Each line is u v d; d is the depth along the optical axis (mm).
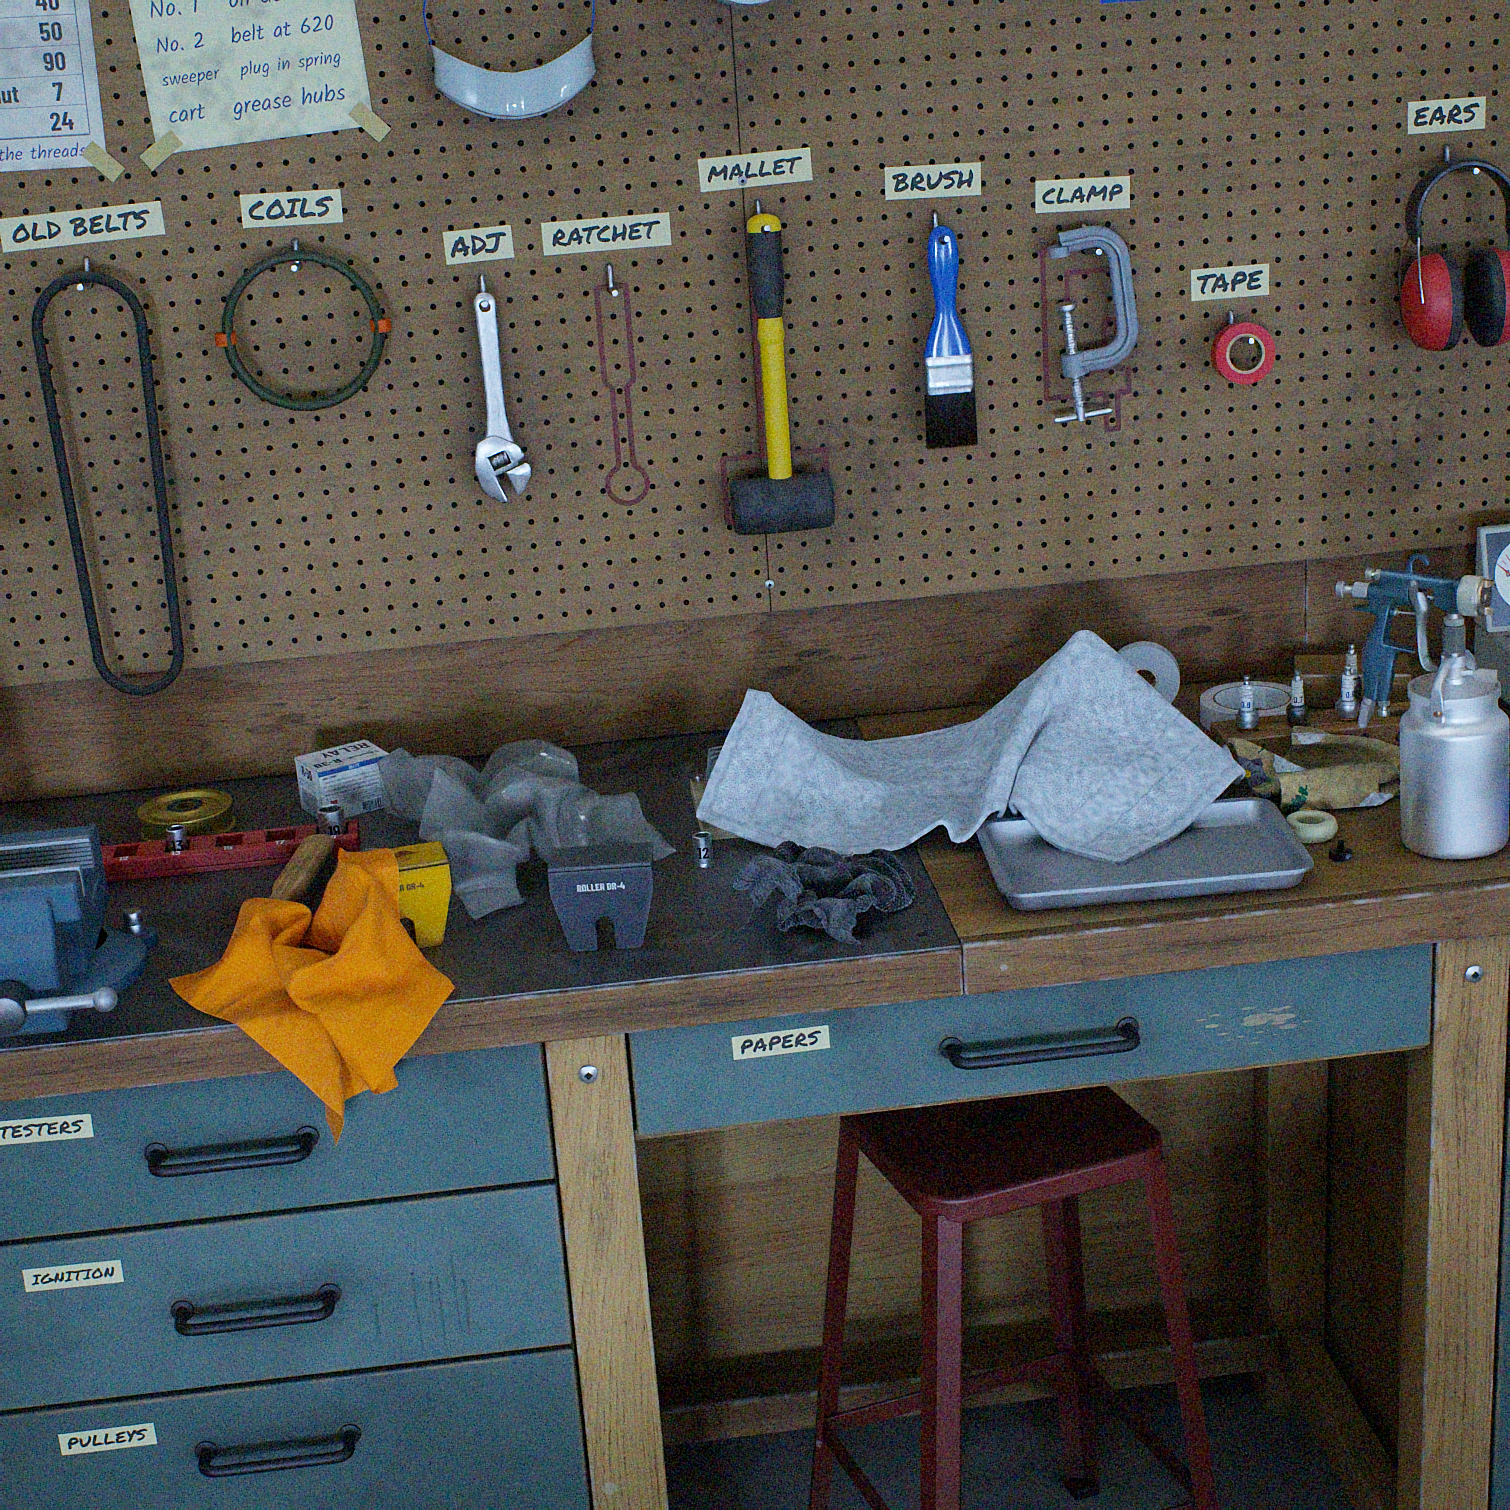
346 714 2776
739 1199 3001
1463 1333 2504
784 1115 2338
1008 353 2709
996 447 2741
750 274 2604
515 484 2645
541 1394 2405
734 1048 2309
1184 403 2749
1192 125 2652
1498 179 2649
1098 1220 3067
